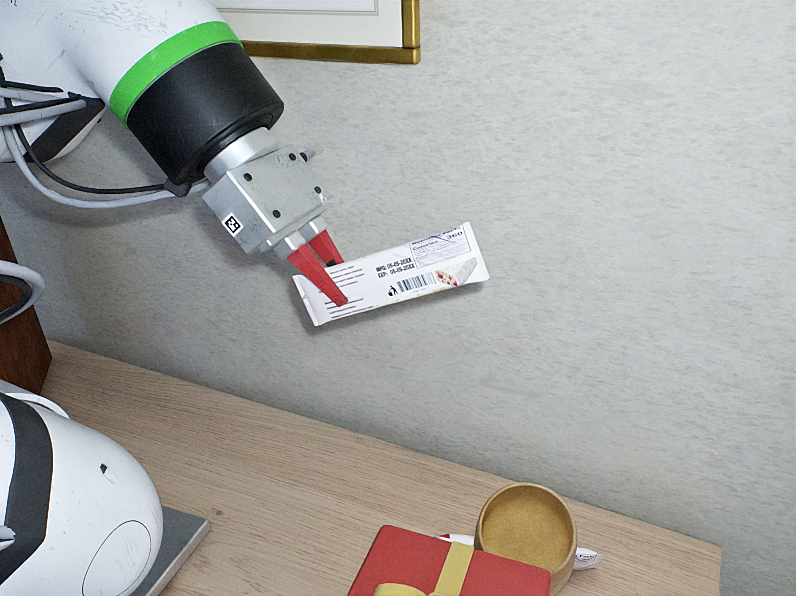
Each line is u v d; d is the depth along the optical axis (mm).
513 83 541
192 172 476
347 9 555
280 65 630
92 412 843
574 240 581
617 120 519
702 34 468
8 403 358
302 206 484
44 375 908
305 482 722
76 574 371
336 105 623
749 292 536
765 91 468
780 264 516
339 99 619
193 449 775
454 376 714
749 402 579
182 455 767
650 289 571
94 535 377
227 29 459
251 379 871
